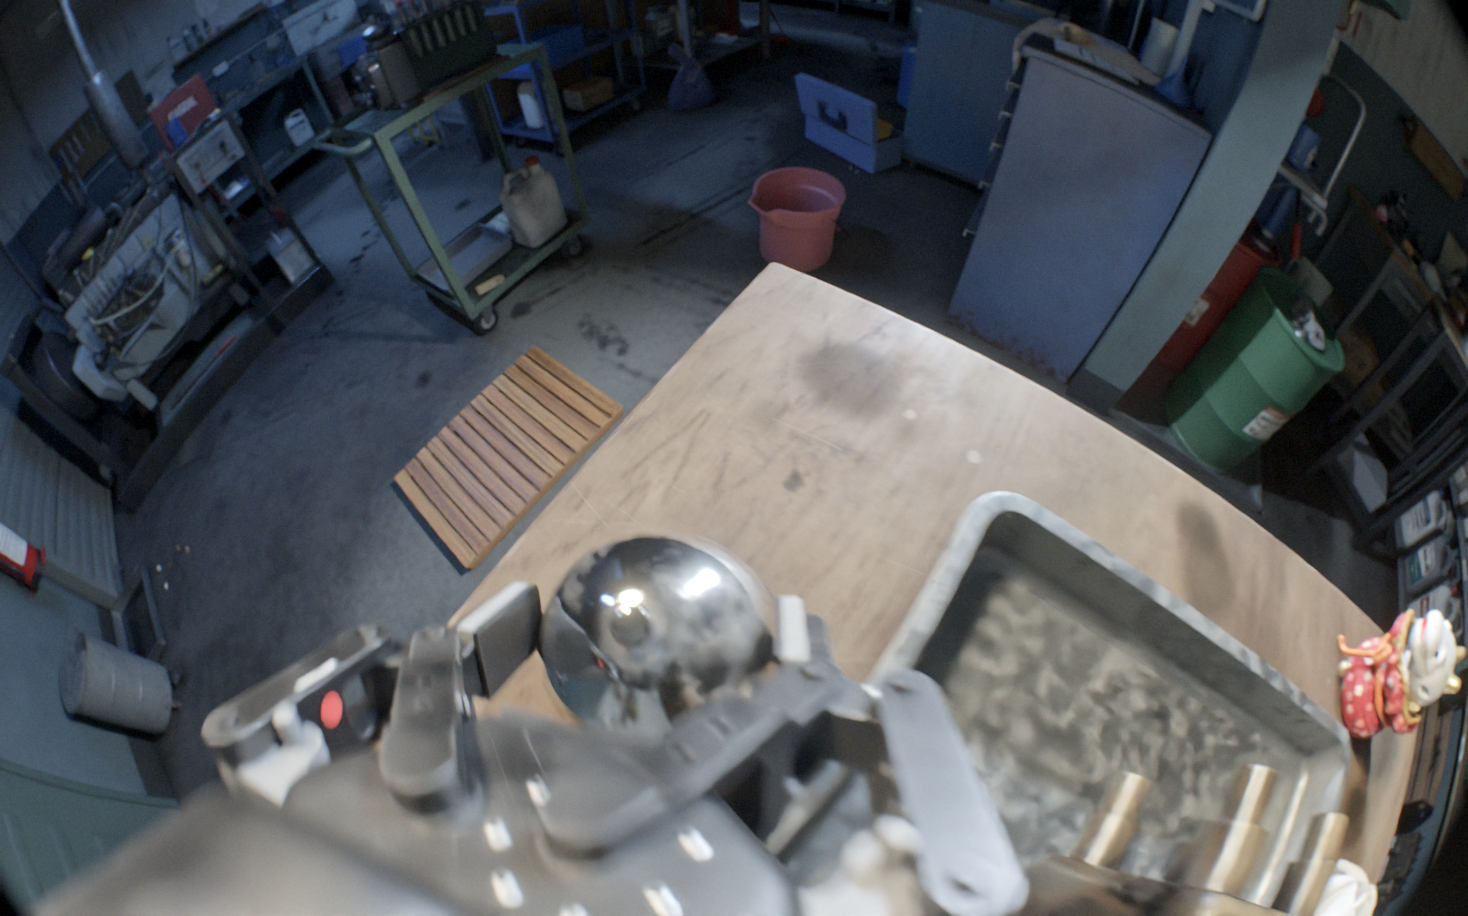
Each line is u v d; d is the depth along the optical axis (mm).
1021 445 201
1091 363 1182
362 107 1125
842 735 87
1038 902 74
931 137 1799
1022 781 126
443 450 1317
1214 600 146
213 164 1166
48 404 832
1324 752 72
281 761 58
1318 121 734
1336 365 636
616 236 1842
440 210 2134
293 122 2686
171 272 1320
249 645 1021
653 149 2235
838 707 88
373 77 850
